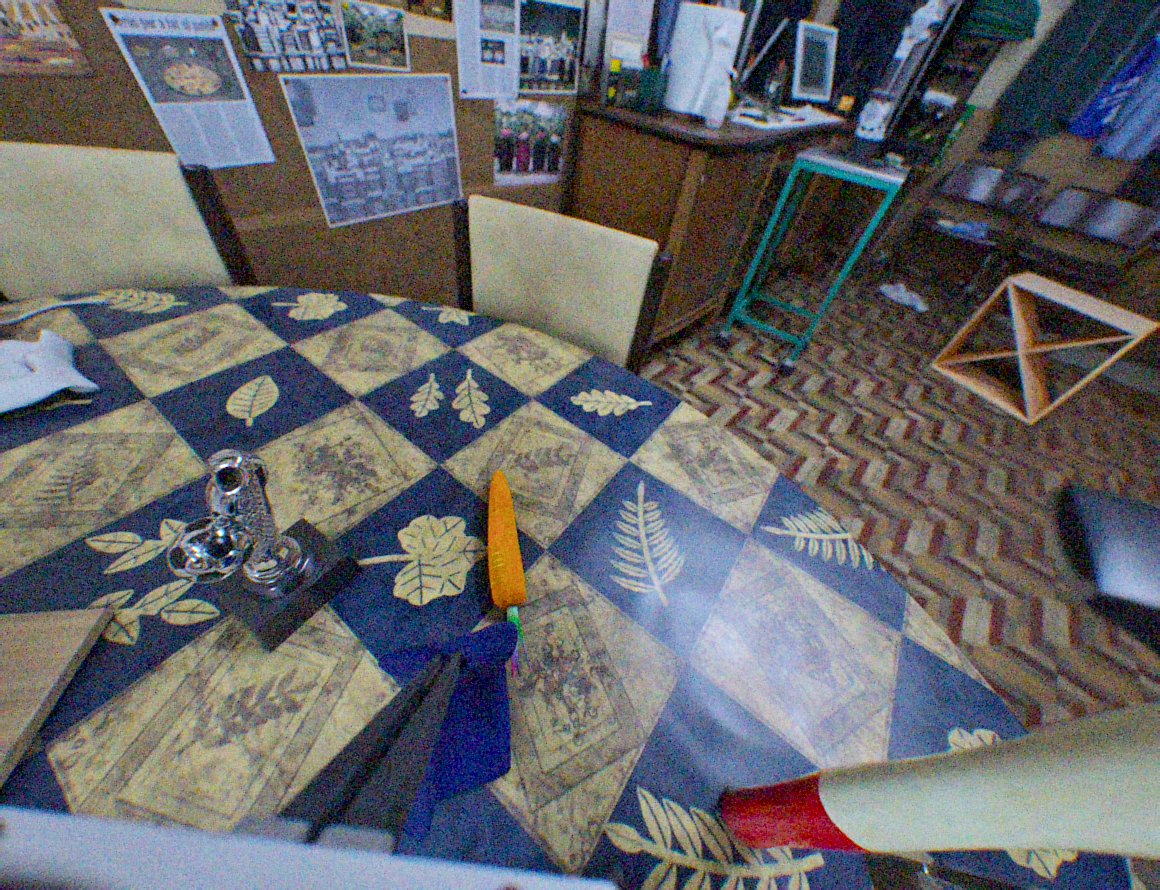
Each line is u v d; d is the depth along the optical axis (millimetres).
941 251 3098
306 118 882
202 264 631
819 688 337
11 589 312
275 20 772
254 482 253
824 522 460
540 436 496
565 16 1176
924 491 1589
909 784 150
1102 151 2339
